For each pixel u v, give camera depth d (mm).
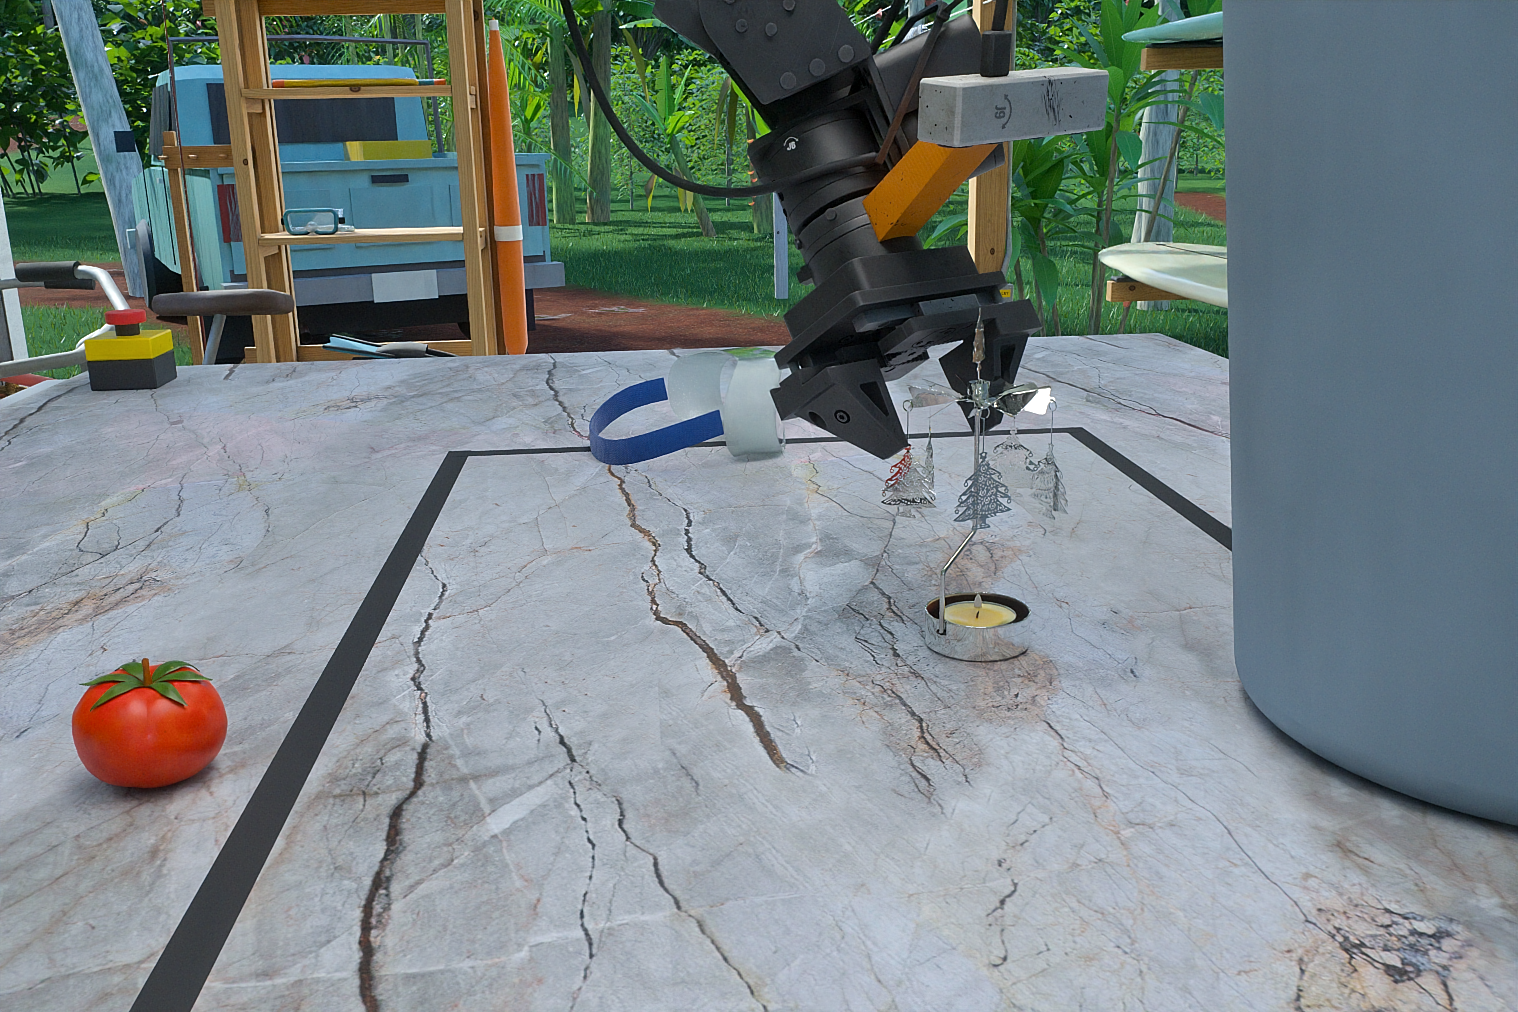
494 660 670
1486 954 418
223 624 728
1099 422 1175
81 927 448
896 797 524
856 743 571
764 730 585
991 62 556
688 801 524
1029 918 442
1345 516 495
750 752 565
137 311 1435
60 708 623
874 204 647
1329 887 456
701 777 544
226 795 537
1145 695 613
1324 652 519
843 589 762
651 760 559
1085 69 590
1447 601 472
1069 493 951
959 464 1039
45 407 1343
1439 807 508
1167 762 548
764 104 714
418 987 413
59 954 434
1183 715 591
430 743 579
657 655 672
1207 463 1026
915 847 487
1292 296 498
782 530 877
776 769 549
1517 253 425
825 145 660
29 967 427
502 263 3850
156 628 724
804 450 1095
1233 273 550
